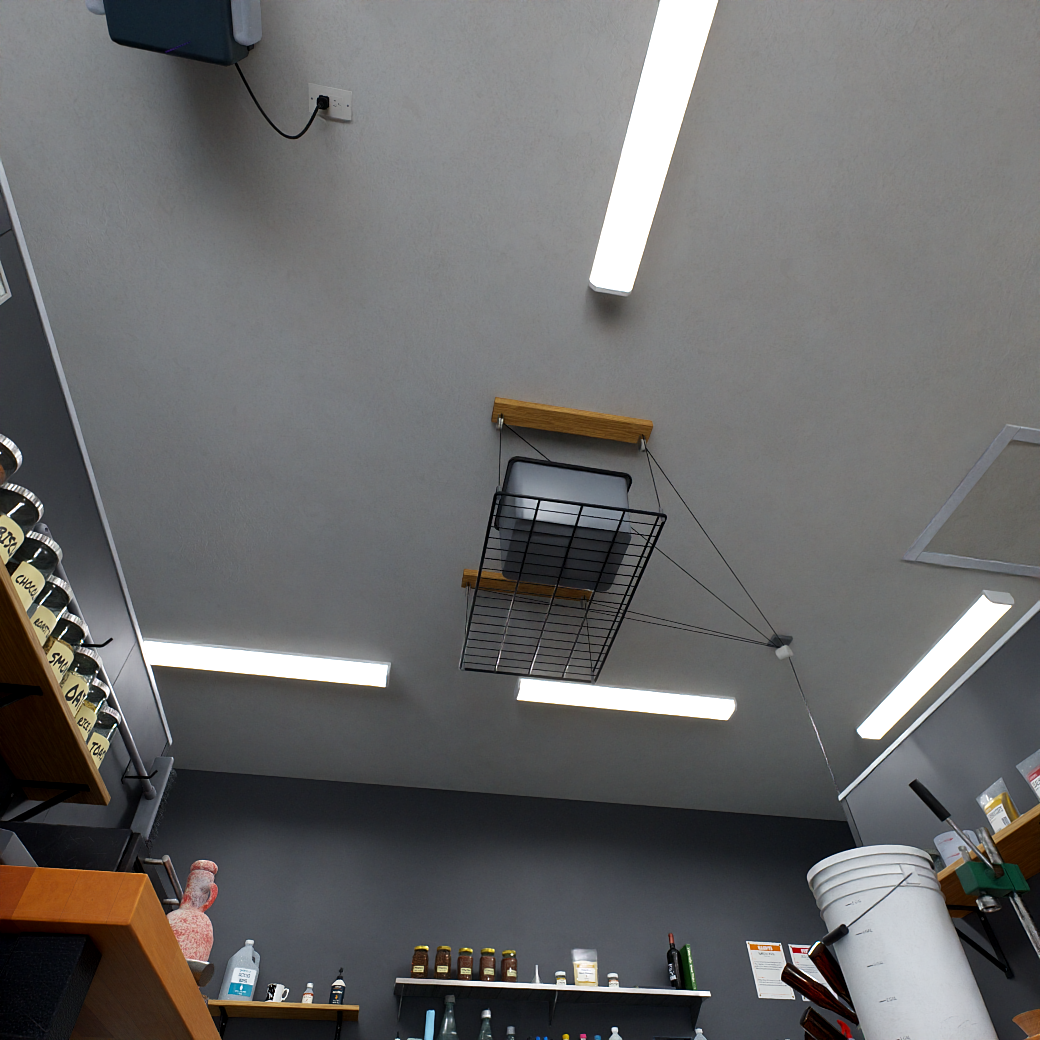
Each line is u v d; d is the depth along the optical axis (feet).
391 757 13.834
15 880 2.078
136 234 6.942
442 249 7.068
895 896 5.303
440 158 6.498
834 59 5.999
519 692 11.943
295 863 13.136
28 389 4.484
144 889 2.142
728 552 10.035
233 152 6.449
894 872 5.403
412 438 8.639
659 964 12.983
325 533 9.713
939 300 7.482
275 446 8.703
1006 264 7.223
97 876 2.125
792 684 12.264
